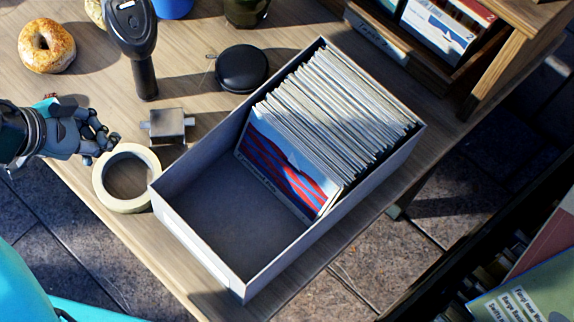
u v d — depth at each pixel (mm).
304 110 951
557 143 1745
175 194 1051
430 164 1019
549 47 1035
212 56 1098
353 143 930
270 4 1121
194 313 1378
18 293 596
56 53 1116
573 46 1498
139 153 1063
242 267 1018
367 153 922
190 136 1085
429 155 1022
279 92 963
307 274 1005
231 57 1069
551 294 994
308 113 949
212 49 1116
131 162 1089
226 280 959
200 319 1374
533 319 990
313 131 944
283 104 961
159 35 1137
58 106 877
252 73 1058
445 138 1024
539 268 1006
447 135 1025
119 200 1049
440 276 1071
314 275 1005
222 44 1116
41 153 906
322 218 904
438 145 1023
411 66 1038
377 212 1012
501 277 1045
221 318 1007
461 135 1023
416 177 1017
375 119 932
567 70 1556
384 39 1041
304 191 977
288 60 1092
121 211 1057
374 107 936
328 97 950
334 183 919
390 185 1019
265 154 999
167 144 1087
